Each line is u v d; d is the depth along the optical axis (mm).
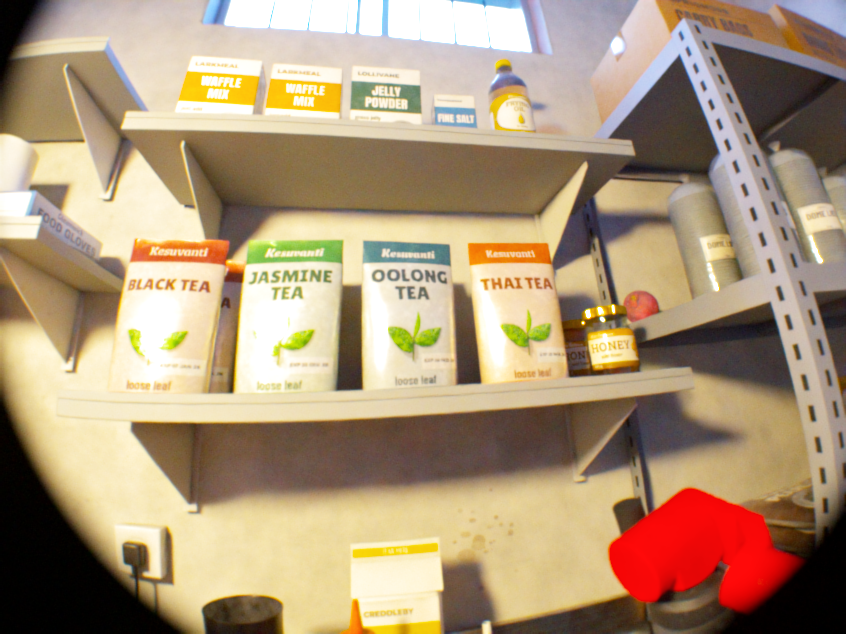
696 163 1096
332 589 628
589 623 651
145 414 454
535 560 705
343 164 733
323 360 572
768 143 1016
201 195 716
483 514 722
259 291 600
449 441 762
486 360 631
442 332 626
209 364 563
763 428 893
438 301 645
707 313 625
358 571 546
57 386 651
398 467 727
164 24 1007
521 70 1181
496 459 765
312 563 638
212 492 650
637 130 944
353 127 668
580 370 744
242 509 650
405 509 702
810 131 968
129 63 941
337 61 1062
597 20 1355
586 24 1332
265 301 590
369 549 566
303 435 717
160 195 832
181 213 827
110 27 973
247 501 656
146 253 603
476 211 945
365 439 735
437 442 757
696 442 850
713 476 827
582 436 761
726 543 363
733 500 813
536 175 814
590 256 981
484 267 695
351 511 684
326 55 1063
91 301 723
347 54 1078
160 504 623
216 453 675
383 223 909
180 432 611
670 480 808
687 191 771
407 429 756
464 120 826
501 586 677
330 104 771
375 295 628
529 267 705
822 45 904
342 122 668
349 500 690
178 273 588
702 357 934
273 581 615
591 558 722
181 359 535
